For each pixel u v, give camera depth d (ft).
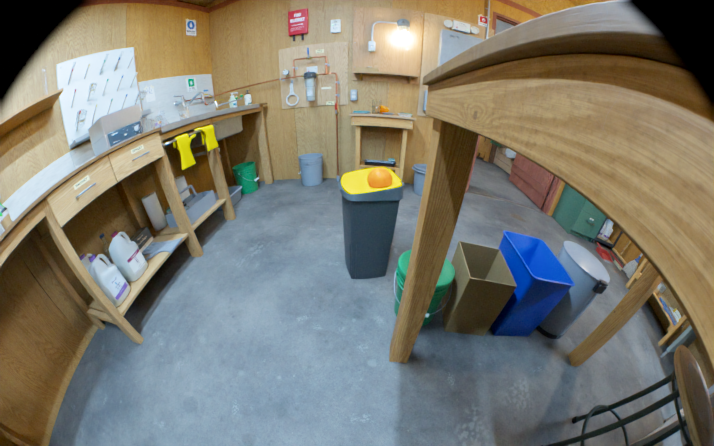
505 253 2.845
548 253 2.693
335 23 3.159
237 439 2.170
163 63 2.254
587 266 2.160
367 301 3.578
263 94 5.025
